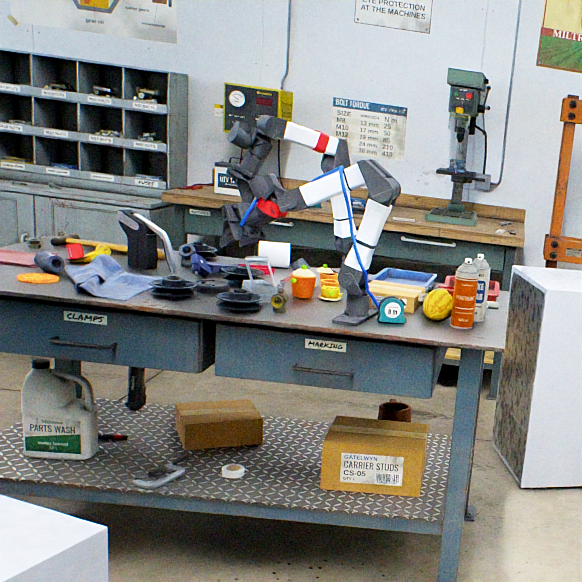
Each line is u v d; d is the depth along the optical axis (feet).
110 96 14.397
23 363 13.106
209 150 15.274
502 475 11.439
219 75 14.925
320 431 9.554
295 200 7.180
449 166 14.224
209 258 9.226
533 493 11.010
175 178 14.698
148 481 7.810
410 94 15.193
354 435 8.234
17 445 8.163
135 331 7.154
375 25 14.821
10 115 14.580
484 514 10.227
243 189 8.165
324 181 7.174
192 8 14.594
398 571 8.695
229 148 15.283
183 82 14.563
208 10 14.617
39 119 14.189
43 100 14.242
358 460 8.087
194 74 14.897
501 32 14.982
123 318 7.117
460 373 7.461
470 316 7.676
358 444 8.048
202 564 8.323
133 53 14.745
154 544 8.558
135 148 14.265
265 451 8.818
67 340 7.144
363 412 13.057
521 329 11.192
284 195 7.199
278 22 14.733
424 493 8.362
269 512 7.754
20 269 7.593
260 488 7.982
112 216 13.833
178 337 7.189
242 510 7.733
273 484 8.100
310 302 7.883
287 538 9.035
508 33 14.994
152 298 7.238
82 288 7.062
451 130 15.409
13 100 14.616
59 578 3.348
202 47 14.780
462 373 7.462
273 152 15.345
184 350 7.224
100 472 7.853
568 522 10.328
